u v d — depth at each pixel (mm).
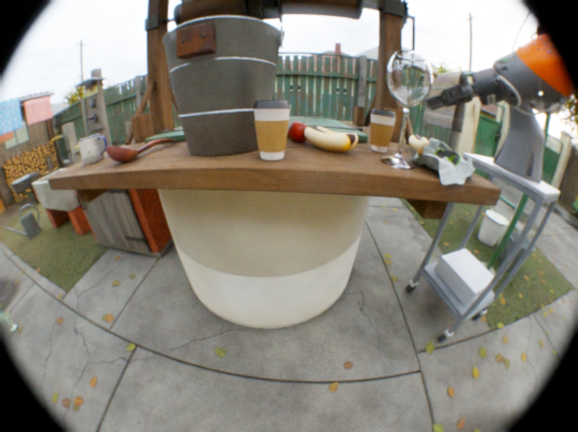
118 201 1019
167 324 830
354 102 2687
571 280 634
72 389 357
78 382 403
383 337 797
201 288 840
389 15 569
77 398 333
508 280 588
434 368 597
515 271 554
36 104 1202
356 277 1164
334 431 446
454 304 679
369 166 344
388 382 596
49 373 347
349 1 550
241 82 320
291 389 613
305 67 2494
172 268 1186
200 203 555
